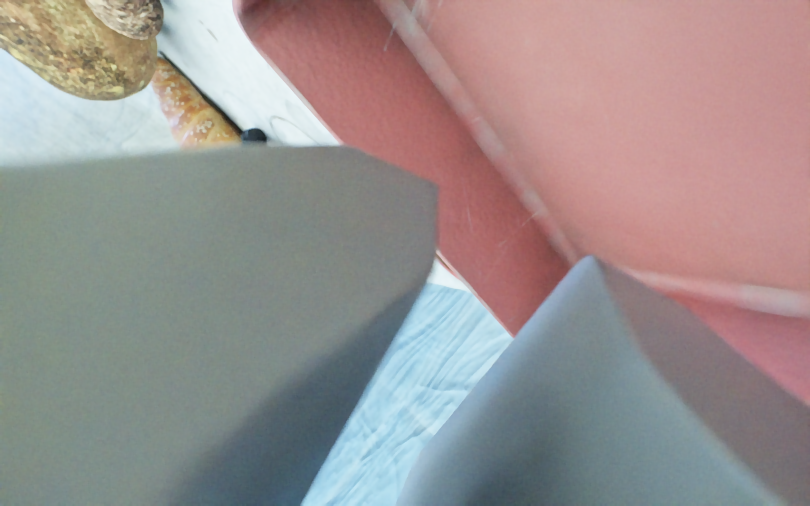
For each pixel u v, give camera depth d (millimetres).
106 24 279
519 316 173
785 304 121
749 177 101
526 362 57
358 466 616
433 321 747
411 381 669
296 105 272
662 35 89
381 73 136
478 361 556
